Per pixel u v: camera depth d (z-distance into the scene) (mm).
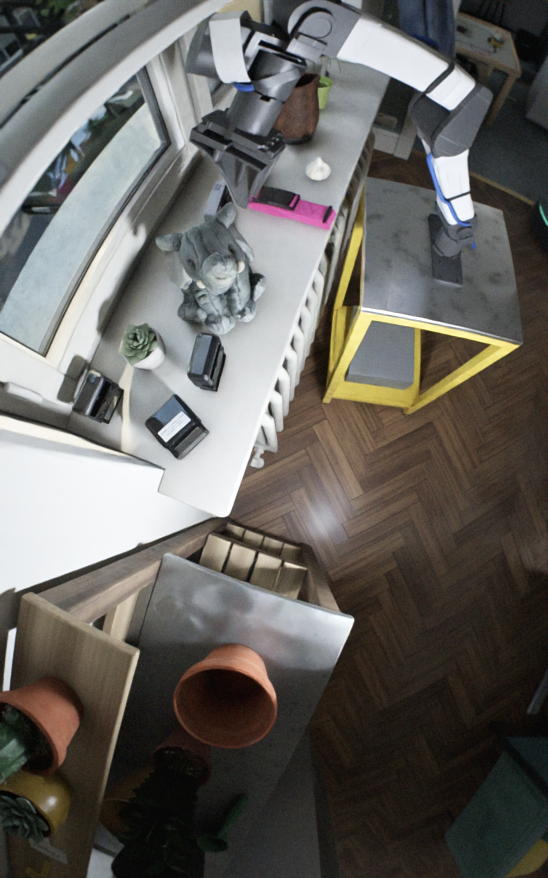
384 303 660
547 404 1440
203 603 576
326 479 1445
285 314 654
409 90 1158
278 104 276
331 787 1284
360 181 954
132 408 646
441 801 1237
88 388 556
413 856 1184
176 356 653
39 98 104
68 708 236
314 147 703
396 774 1278
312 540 1422
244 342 651
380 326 1244
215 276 404
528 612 1344
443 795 1243
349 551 1411
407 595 1382
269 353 647
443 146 335
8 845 250
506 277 660
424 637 1359
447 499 1417
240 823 518
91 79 103
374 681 1345
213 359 562
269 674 559
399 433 1453
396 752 1295
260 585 955
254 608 573
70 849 235
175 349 655
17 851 231
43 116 101
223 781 534
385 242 675
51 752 202
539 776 820
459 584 1377
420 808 1239
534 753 994
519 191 1578
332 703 1342
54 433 492
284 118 619
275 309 656
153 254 681
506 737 1143
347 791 1277
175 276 546
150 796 346
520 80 1743
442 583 1381
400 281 664
